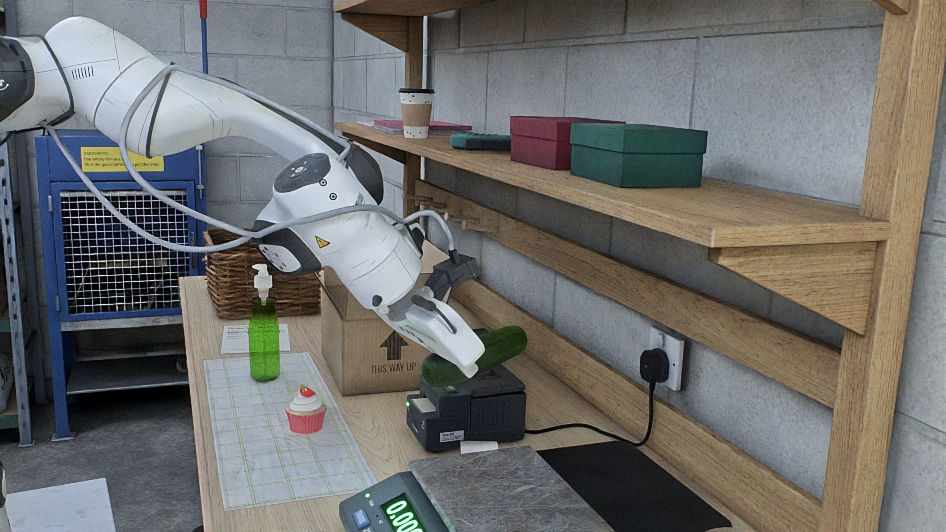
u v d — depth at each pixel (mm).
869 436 936
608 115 1568
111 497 3007
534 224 1901
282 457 1328
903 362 960
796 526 1076
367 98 3377
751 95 1187
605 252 1601
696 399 1342
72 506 1303
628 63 1494
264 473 1272
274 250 971
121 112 955
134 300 3714
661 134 1098
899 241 892
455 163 1511
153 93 961
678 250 1372
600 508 1193
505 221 1944
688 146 1114
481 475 1109
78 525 1249
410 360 1617
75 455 3326
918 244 934
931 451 929
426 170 2663
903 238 893
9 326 3290
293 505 1183
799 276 871
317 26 3948
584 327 1693
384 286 947
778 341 1089
